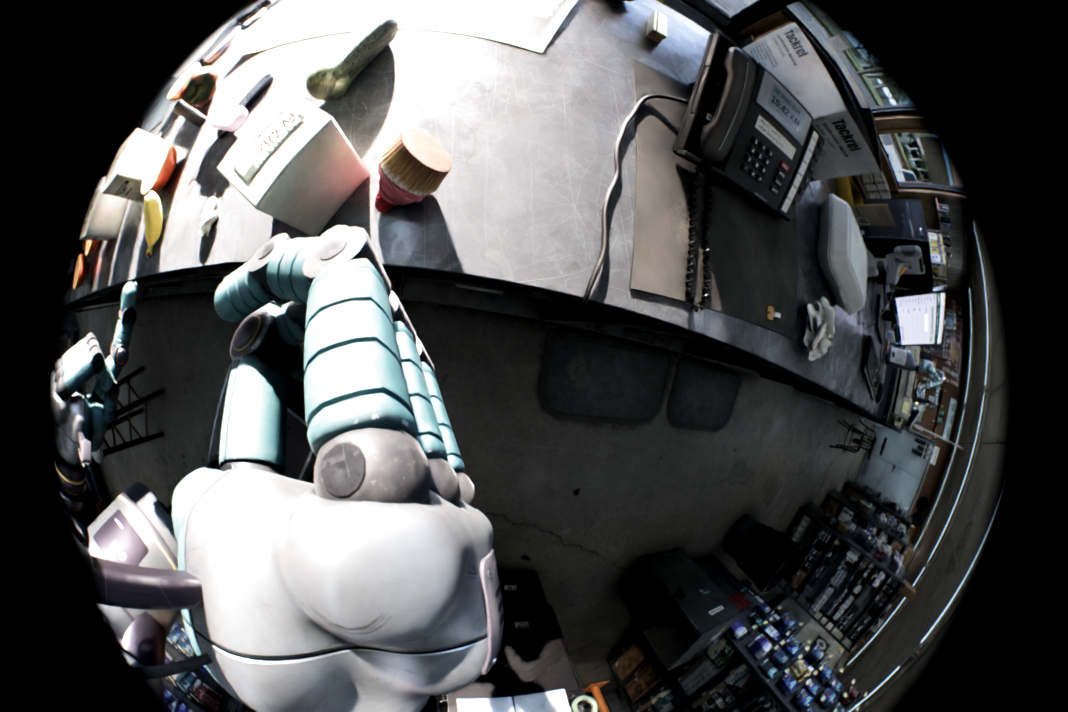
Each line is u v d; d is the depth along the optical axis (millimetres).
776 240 326
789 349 395
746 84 129
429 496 74
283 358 124
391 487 54
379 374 63
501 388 1323
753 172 237
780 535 1795
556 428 1444
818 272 378
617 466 1606
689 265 292
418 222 228
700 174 270
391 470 55
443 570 51
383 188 180
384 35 112
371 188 206
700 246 297
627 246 280
